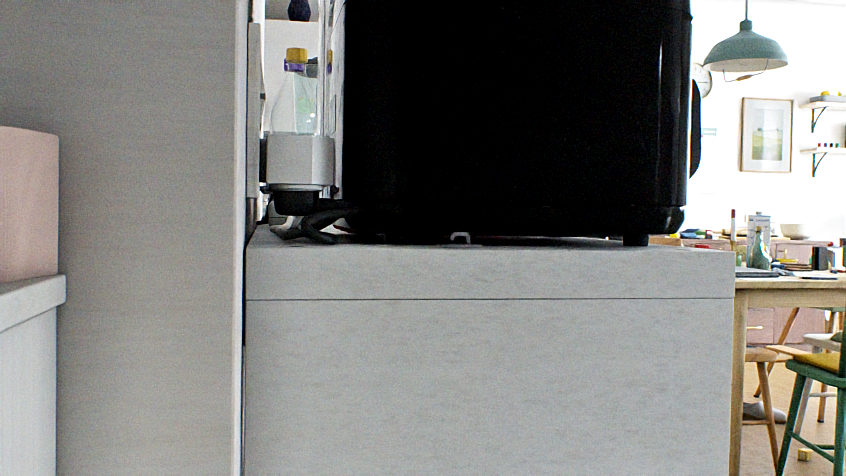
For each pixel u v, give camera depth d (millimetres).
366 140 665
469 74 659
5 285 385
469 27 658
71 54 453
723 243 5655
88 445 461
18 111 448
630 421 648
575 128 678
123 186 460
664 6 691
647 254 645
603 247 695
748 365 5262
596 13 678
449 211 662
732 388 2920
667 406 654
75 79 453
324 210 668
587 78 679
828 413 4013
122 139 459
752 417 3886
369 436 608
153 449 468
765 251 3318
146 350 465
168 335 468
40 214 431
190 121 466
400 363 611
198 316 470
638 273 644
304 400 598
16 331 381
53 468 451
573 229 688
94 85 455
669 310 651
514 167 669
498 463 628
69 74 453
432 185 656
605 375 642
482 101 662
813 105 6044
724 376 662
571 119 677
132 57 459
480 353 622
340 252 599
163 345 467
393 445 612
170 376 469
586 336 638
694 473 660
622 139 686
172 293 467
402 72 652
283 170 643
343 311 601
